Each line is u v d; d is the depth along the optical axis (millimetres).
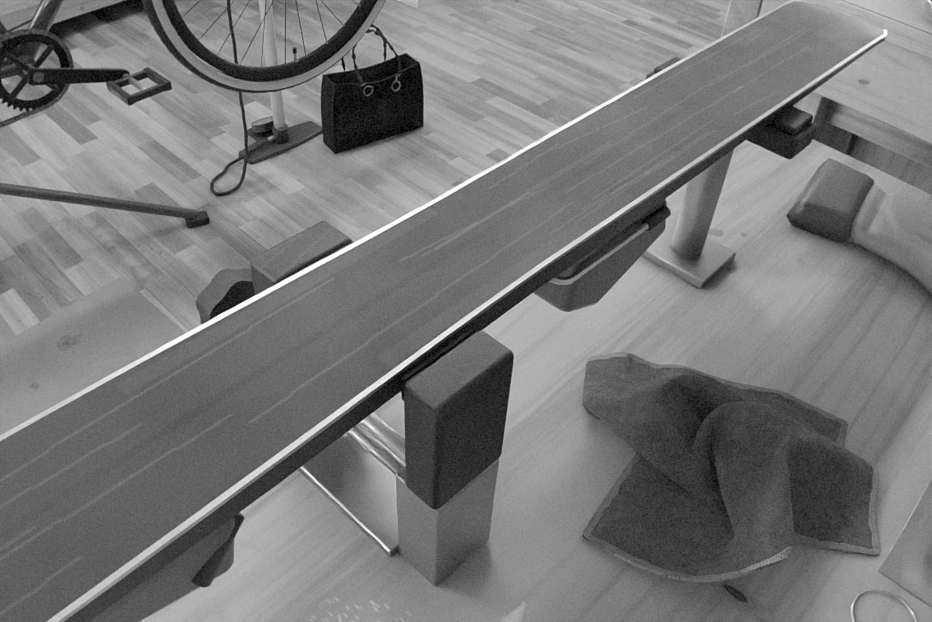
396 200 2129
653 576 394
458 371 298
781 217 628
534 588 387
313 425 273
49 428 266
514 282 332
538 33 2960
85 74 1397
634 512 420
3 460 255
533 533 411
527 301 542
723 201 641
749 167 681
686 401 455
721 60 501
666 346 516
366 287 327
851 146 988
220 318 310
